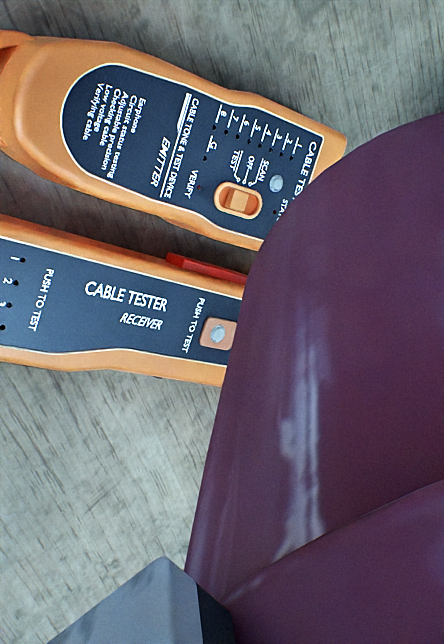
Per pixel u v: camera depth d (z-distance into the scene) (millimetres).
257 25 309
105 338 274
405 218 106
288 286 117
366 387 82
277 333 109
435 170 115
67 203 282
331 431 81
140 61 249
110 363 278
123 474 338
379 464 73
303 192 143
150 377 331
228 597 64
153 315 284
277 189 301
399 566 54
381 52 355
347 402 83
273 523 79
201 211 282
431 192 109
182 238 319
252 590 62
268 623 59
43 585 330
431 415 73
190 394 348
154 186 267
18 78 230
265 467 88
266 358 107
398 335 86
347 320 95
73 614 346
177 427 349
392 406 77
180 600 56
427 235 99
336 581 57
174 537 370
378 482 71
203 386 351
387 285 95
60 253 253
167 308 287
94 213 290
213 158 278
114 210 295
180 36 289
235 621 62
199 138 272
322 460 79
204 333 300
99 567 347
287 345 103
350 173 132
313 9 323
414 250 98
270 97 324
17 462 303
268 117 288
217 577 84
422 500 56
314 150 307
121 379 322
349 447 77
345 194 126
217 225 289
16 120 232
